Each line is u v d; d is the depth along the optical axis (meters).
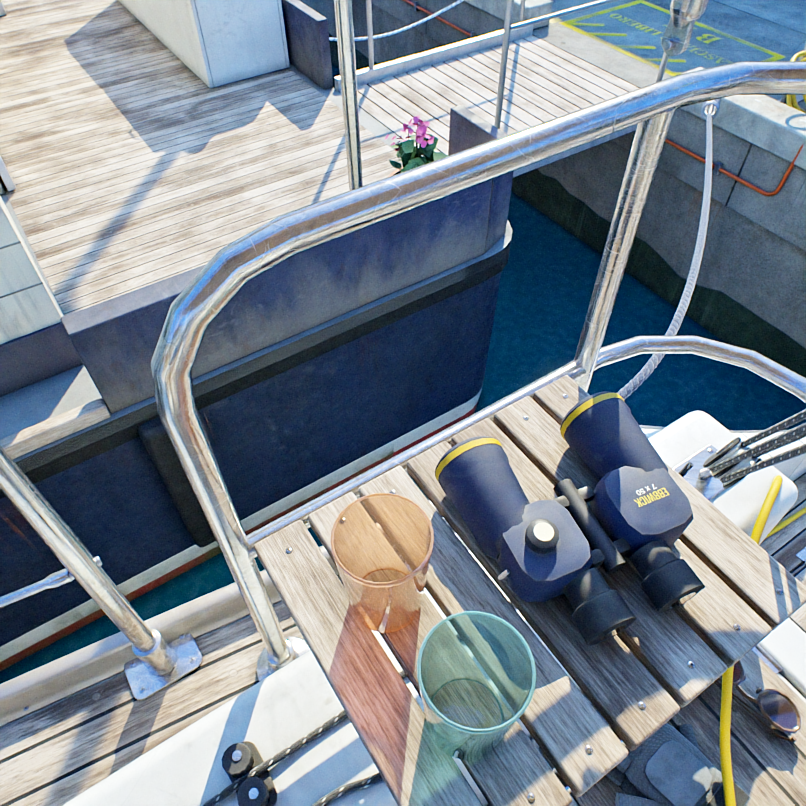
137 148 2.736
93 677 0.828
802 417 0.605
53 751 0.777
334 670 0.507
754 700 0.845
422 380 2.544
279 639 0.749
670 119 0.529
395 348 2.309
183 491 2.053
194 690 0.822
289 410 2.205
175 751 0.652
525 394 0.717
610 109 0.488
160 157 2.687
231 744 0.656
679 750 0.795
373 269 1.999
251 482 2.355
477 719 0.484
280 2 3.024
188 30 3.000
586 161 3.590
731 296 3.170
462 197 2.014
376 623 0.534
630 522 0.533
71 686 0.821
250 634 0.868
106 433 1.801
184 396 0.427
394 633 0.526
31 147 2.747
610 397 0.601
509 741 0.474
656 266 3.483
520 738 0.475
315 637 0.524
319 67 3.025
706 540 0.578
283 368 2.029
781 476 0.861
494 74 3.183
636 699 0.492
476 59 3.298
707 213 1.524
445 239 2.093
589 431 0.592
